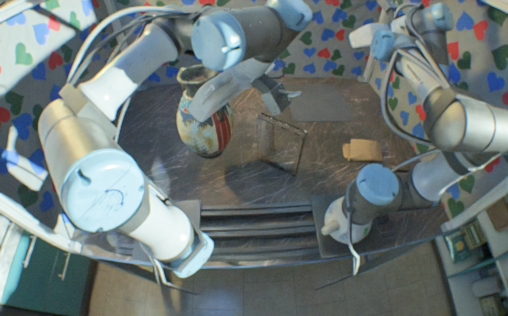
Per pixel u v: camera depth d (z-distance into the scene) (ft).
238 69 1.082
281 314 3.336
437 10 0.892
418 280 3.392
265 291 3.637
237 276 3.843
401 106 2.613
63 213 1.711
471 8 1.135
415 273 3.504
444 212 1.811
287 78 3.483
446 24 0.897
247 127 2.723
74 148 0.465
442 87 0.703
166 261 1.018
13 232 1.902
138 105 3.166
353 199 1.358
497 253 2.024
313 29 2.843
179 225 1.003
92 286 3.519
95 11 2.050
